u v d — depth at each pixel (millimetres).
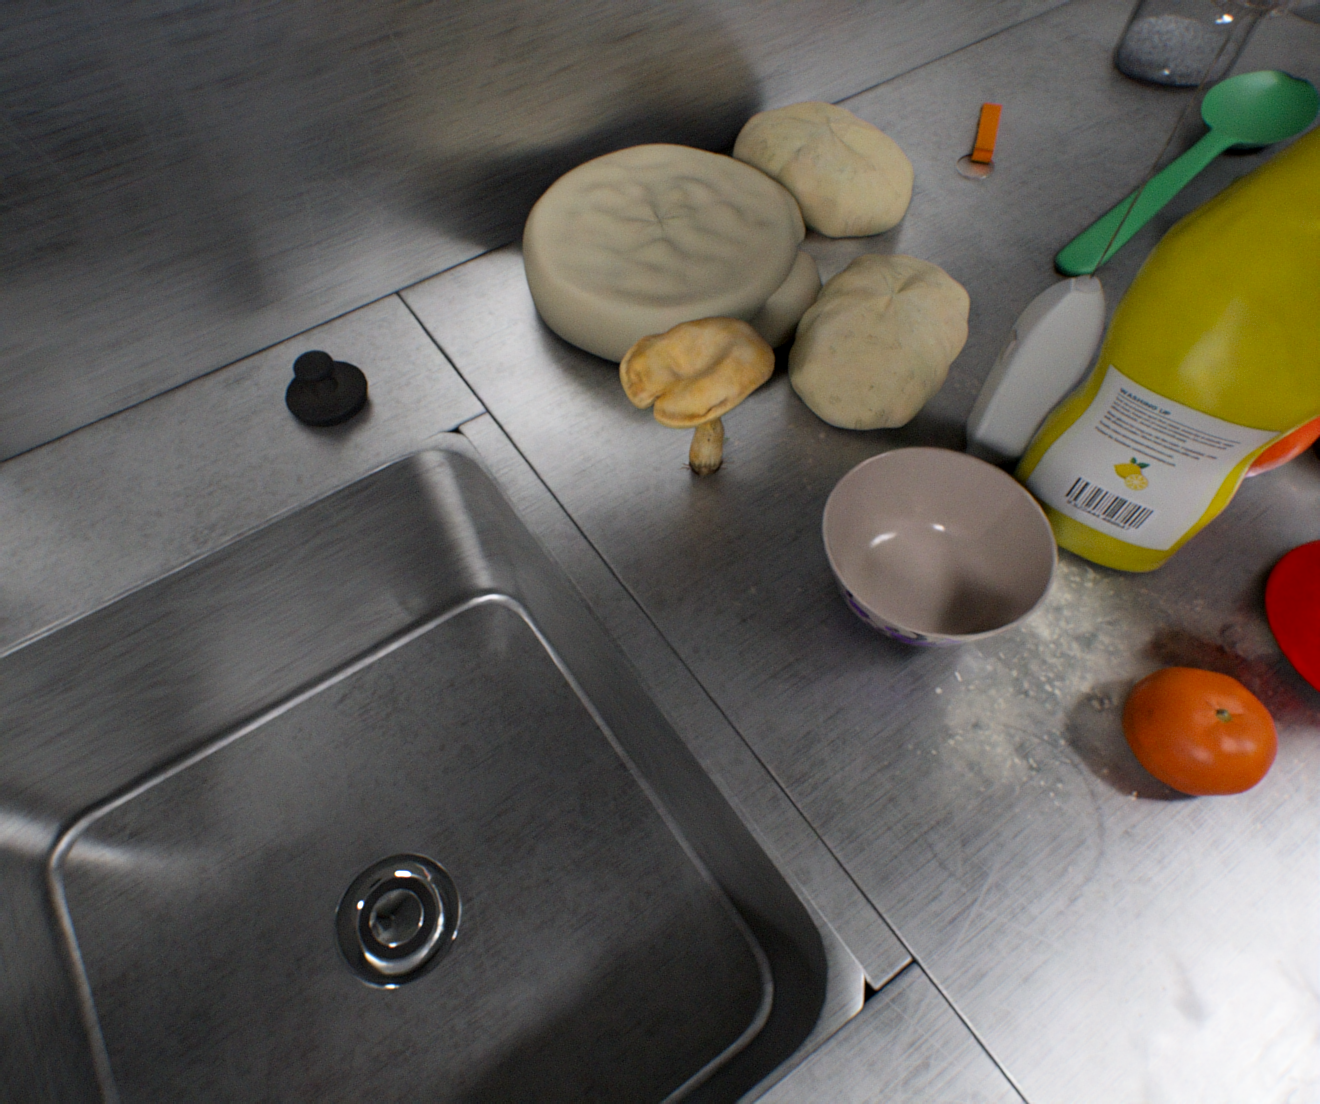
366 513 450
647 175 486
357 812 501
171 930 467
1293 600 364
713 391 339
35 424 432
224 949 461
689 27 484
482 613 572
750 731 350
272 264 442
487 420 445
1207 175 546
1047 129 578
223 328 453
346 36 382
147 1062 433
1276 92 574
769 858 324
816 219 508
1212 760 306
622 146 519
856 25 558
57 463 436
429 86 421
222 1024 442
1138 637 368
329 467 430
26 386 415
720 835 390
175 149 375
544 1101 421
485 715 532
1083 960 301
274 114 389
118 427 448
